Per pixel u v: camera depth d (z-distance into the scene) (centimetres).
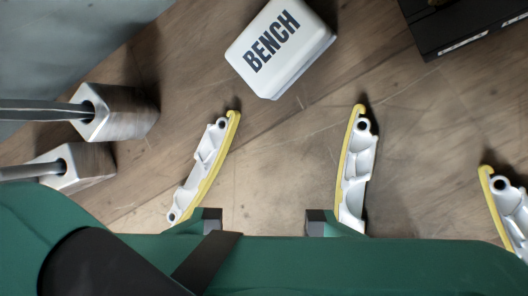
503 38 26.0
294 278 14.9
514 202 25.7
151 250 16.3
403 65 28.3
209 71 34.2
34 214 5.6
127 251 6.3
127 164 38.0
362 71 29.4
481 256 16.6
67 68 36.8
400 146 28.7
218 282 14.5
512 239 25.8
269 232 32.8
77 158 34.9
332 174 30.6
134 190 37.8
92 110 31.8
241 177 33.5
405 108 28.4
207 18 34.0
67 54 34.8
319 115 30.8
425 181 28.2
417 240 17.7
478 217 27.0
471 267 15.8
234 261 15.8
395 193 28.9
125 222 38.4
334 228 20.5
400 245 17.2
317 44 28.2
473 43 26.6
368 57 29.2
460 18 23.6
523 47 25.6
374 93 29.2
